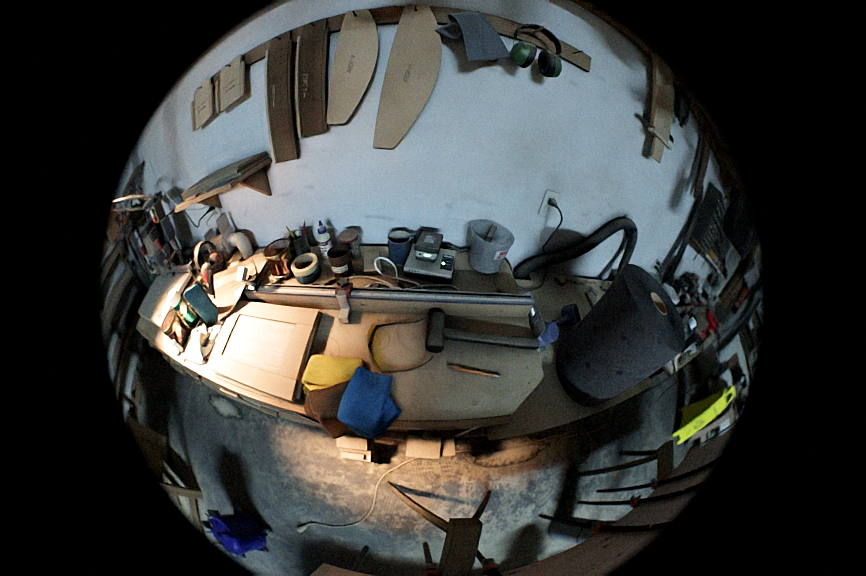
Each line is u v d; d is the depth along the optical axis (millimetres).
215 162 450
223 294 551
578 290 934
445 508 798
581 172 615
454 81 418
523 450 1055
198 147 344
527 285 915
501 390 512
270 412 684
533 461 998
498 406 482
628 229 719
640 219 718
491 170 659
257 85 283
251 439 851
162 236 410
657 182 528
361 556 334
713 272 923
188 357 378
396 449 1048
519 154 602
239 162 430
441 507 802
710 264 839
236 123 367
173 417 567
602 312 469
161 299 422
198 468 423
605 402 548
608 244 871
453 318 655
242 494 510
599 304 506
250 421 938
